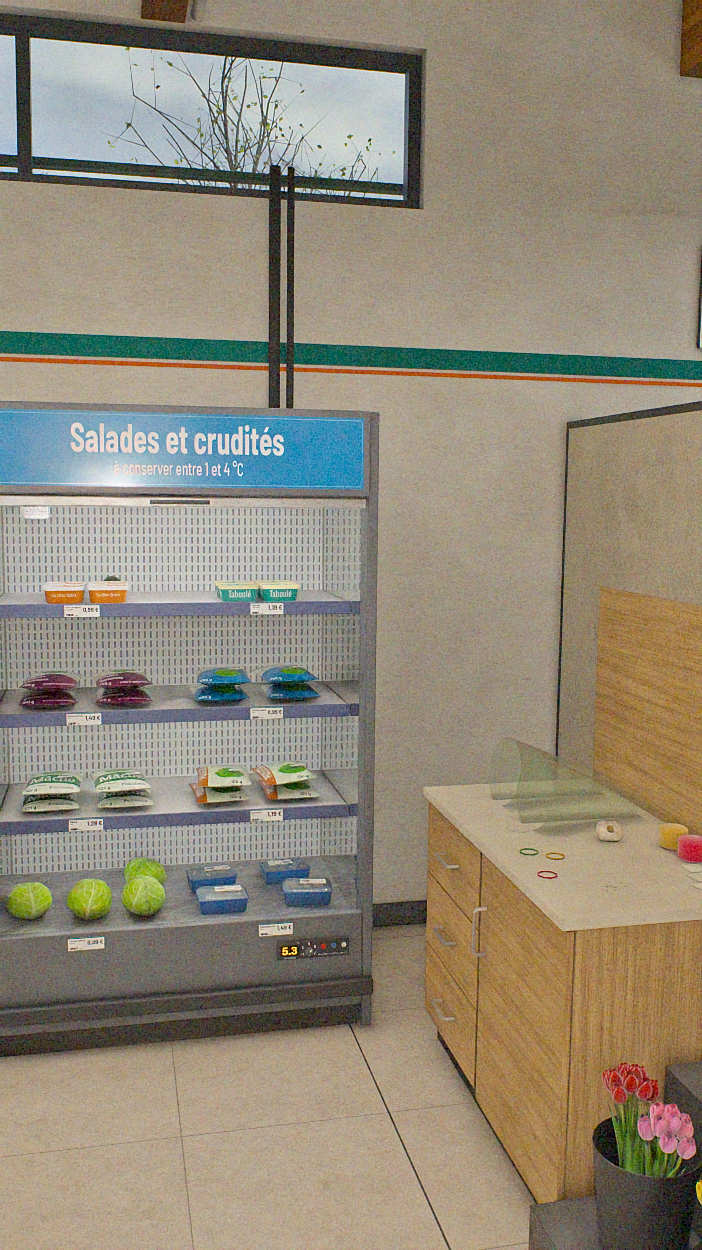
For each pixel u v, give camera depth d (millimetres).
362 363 4144
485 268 4208
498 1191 2740
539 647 4445
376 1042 3489
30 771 3940
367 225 4088
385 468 4214
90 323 3911
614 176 4279
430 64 4069
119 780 3598
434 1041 3500
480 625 4377
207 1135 2968
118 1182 2758
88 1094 3164
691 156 4339
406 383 4193
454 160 4132
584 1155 2439
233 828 4133
